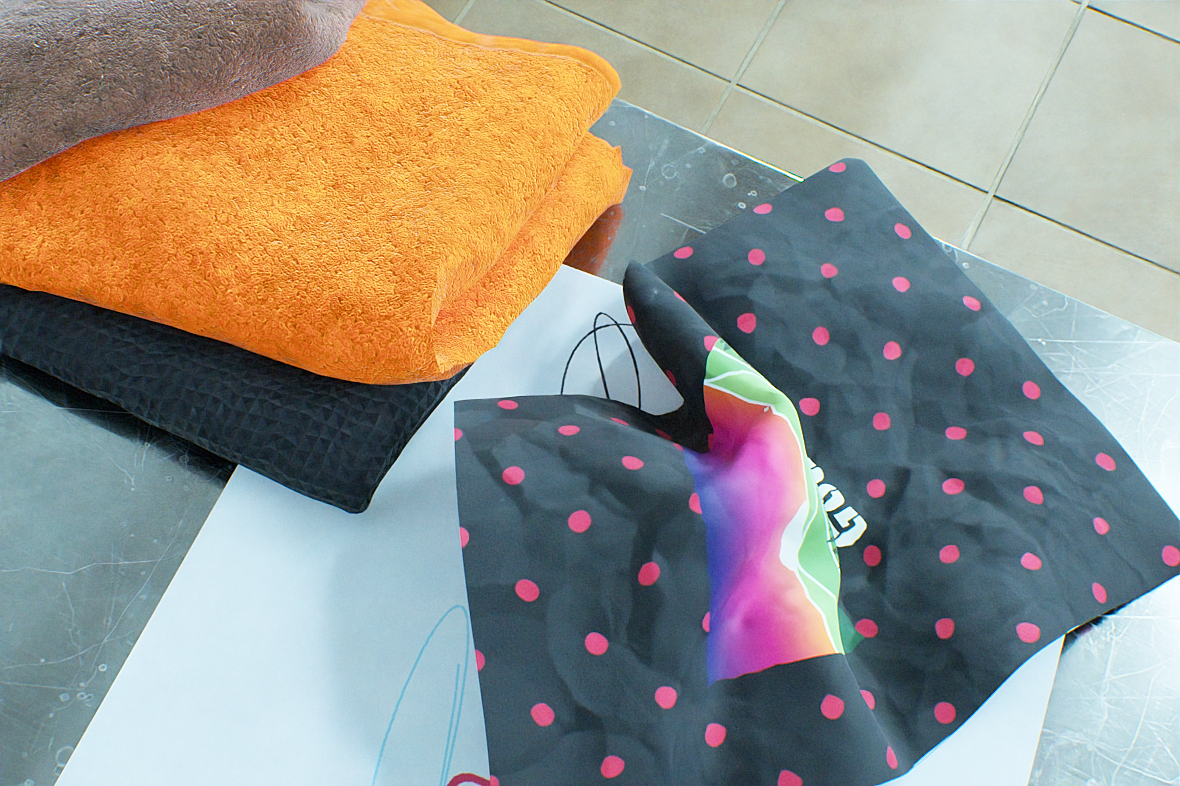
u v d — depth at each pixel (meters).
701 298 0.675
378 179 0.635
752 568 0.582
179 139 0.635
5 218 0.636
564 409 0.611
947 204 1.849
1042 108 1.922
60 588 0.610
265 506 0.629
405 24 0.689
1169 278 1.821
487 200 0.625
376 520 0.630
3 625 0.602
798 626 0.579
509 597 0.566
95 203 0.628
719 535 0.566
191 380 0.622
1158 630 0.632
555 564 0.568
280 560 0.619
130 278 0.618
